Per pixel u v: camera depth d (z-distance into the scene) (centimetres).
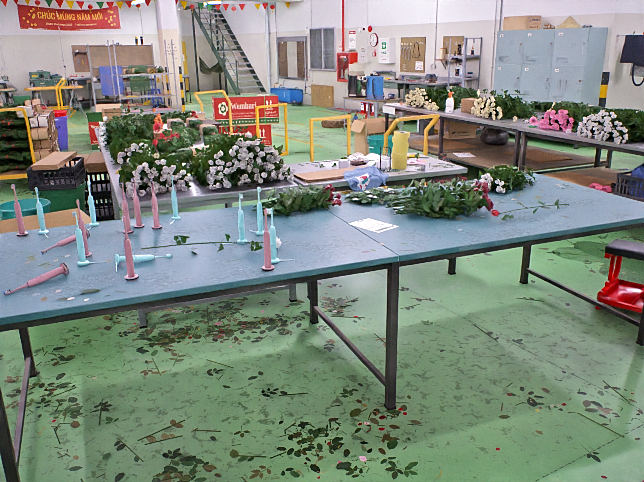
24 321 209.9
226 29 2075.6
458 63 1183.9
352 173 398.0
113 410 286.2
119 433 269.1
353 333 357.9
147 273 240.3
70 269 246.2
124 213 288.4
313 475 240.8
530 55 980.9
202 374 316.2
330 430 268.2
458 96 861.2
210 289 228.1
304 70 1702.9
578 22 945.5
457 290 417.0
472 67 1154.0
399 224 299.1
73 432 270.4
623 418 273.4
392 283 261.9
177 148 480.2
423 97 794.7
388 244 269.8
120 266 248.5
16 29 1612.8
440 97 800.0
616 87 940.9
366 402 289.0
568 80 928.5
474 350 335.8
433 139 860.9
